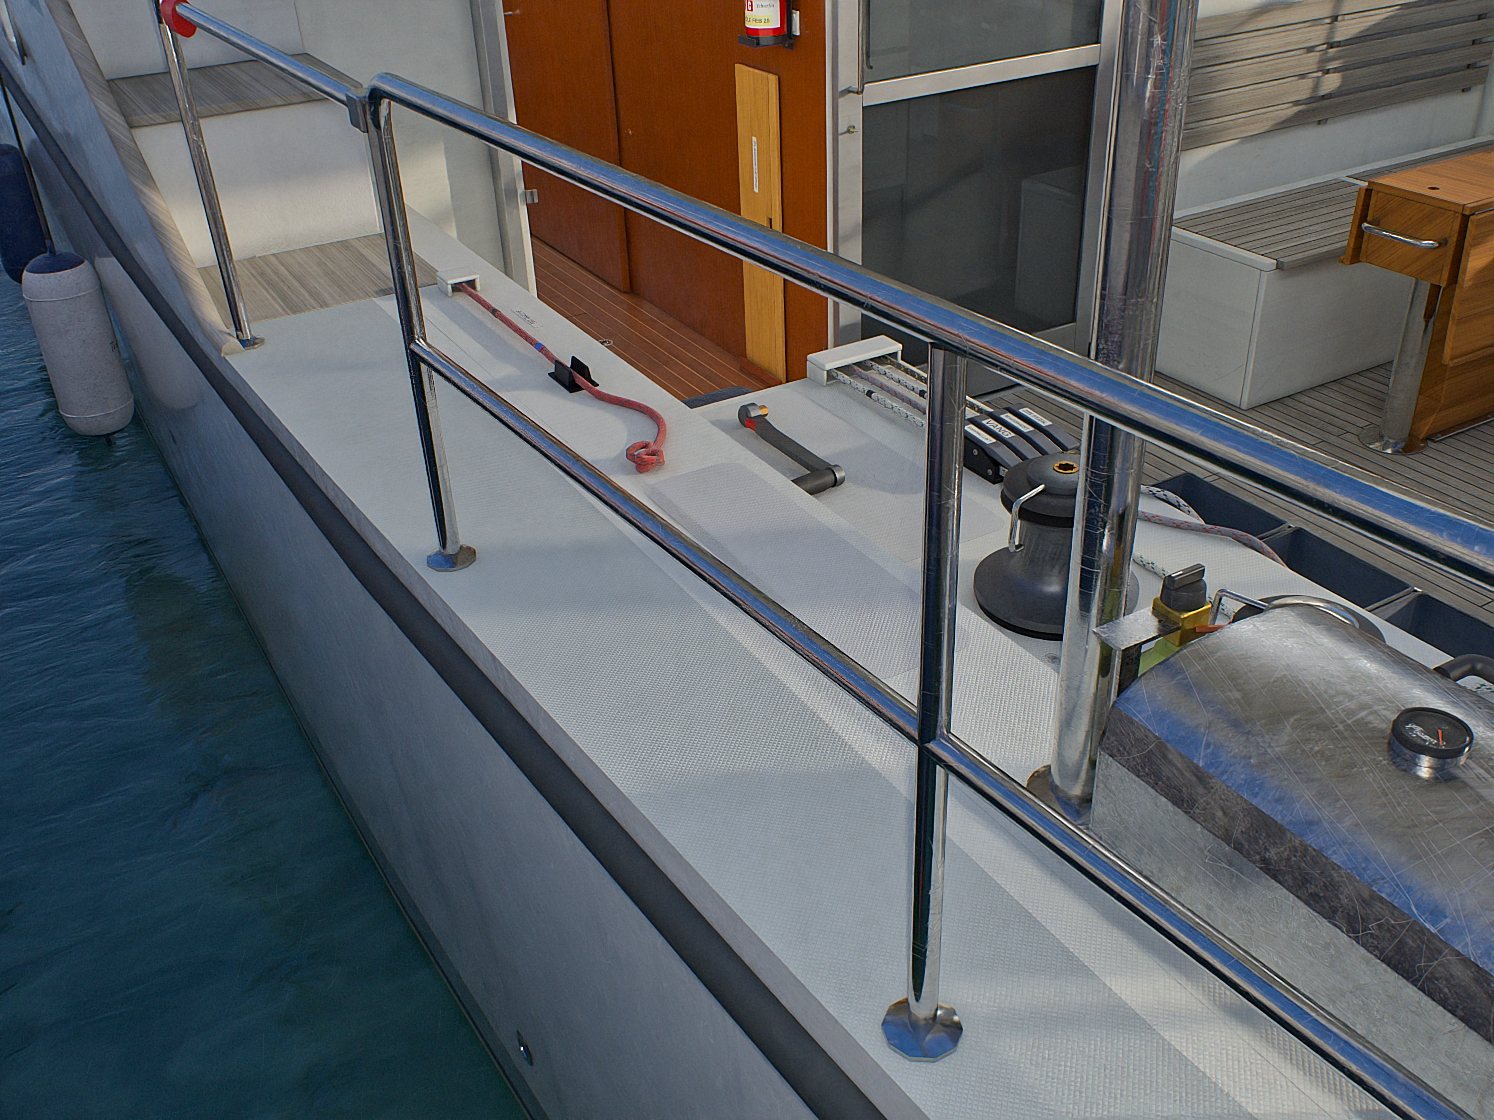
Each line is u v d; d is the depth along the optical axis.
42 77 3.321
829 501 2.066
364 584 1.809
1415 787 0.879
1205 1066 1.001
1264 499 3.670
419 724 2.034
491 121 1.157
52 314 4.450
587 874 1.527
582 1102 2.131
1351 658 1.000
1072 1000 1.056
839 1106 1.065
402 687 2.034
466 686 1.564
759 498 1.763
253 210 2.663
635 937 1.459
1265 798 0.906
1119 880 0.773
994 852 1.198
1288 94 4.419
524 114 5.552
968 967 1.088
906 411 2.272
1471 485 3.691
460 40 3.086
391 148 1.410
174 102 2.568
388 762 2.471
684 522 1.717
